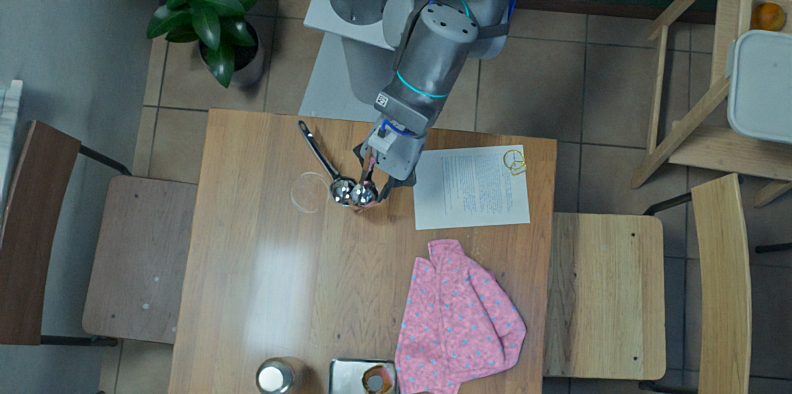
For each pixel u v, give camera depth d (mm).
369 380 1339
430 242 1570
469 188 1605
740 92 1642
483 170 1612
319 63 2432
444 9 1228
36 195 1623
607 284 1863
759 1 1897
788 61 1655
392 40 1296
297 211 1597
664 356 1832
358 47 1949
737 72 1651
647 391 2261
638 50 2453
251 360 1542
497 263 1577
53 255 1906
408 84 1252
